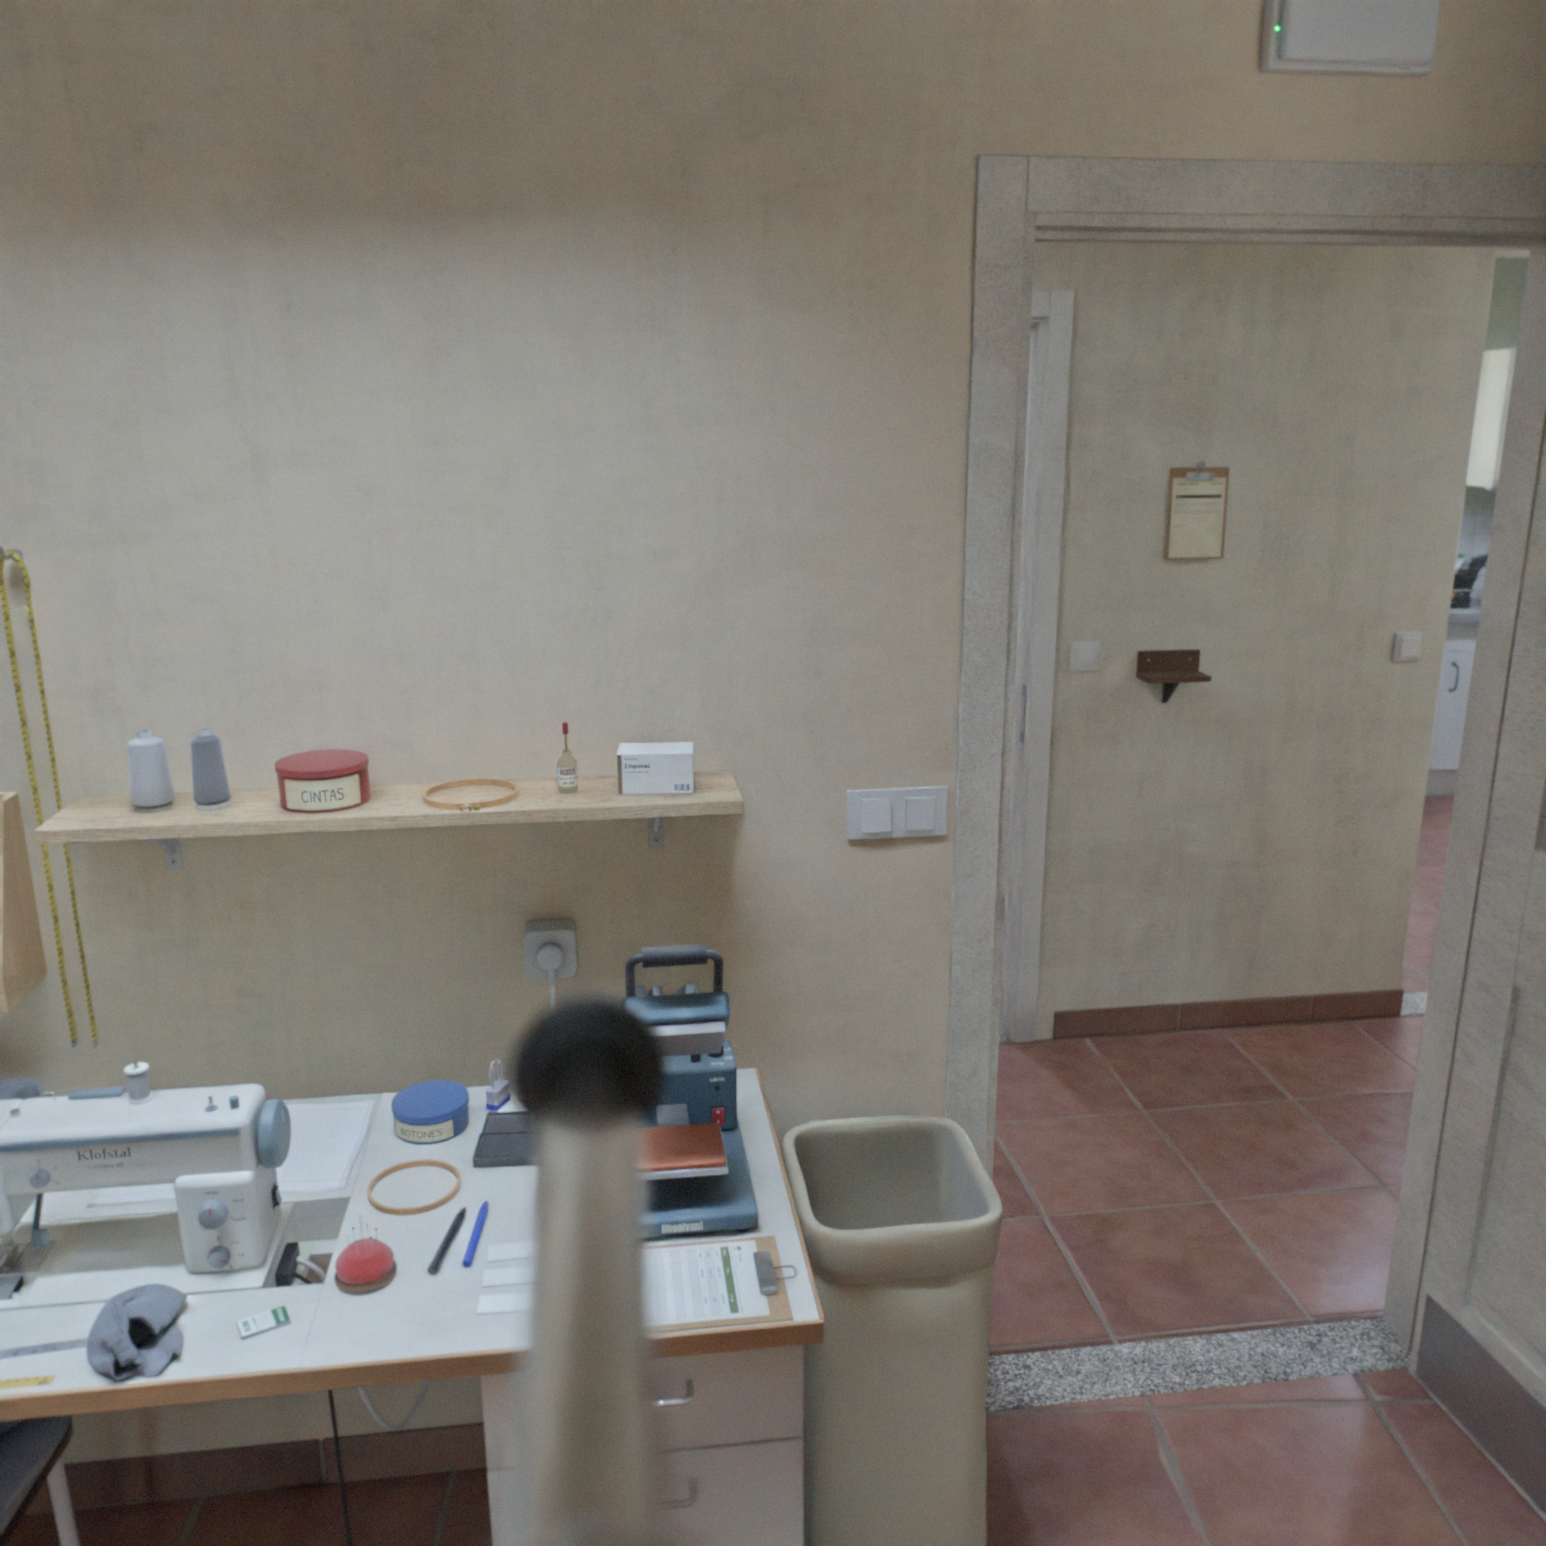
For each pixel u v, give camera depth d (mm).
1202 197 1894
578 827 2029
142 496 1822
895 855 2111
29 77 1675
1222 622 3619
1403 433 3546
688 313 1854
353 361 1813
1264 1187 3131
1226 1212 3037
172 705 1901
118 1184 1598
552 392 1857
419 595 1906
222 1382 1458
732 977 2129
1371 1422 2396
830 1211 2220
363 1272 1588
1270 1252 2886
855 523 1962
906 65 1807
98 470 1806
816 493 1943
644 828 2043
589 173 1790
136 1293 1531
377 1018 2067
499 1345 1505
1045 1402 2448
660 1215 1692
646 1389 221
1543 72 1922
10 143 1691
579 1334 227
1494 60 1909
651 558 1936
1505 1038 2209
